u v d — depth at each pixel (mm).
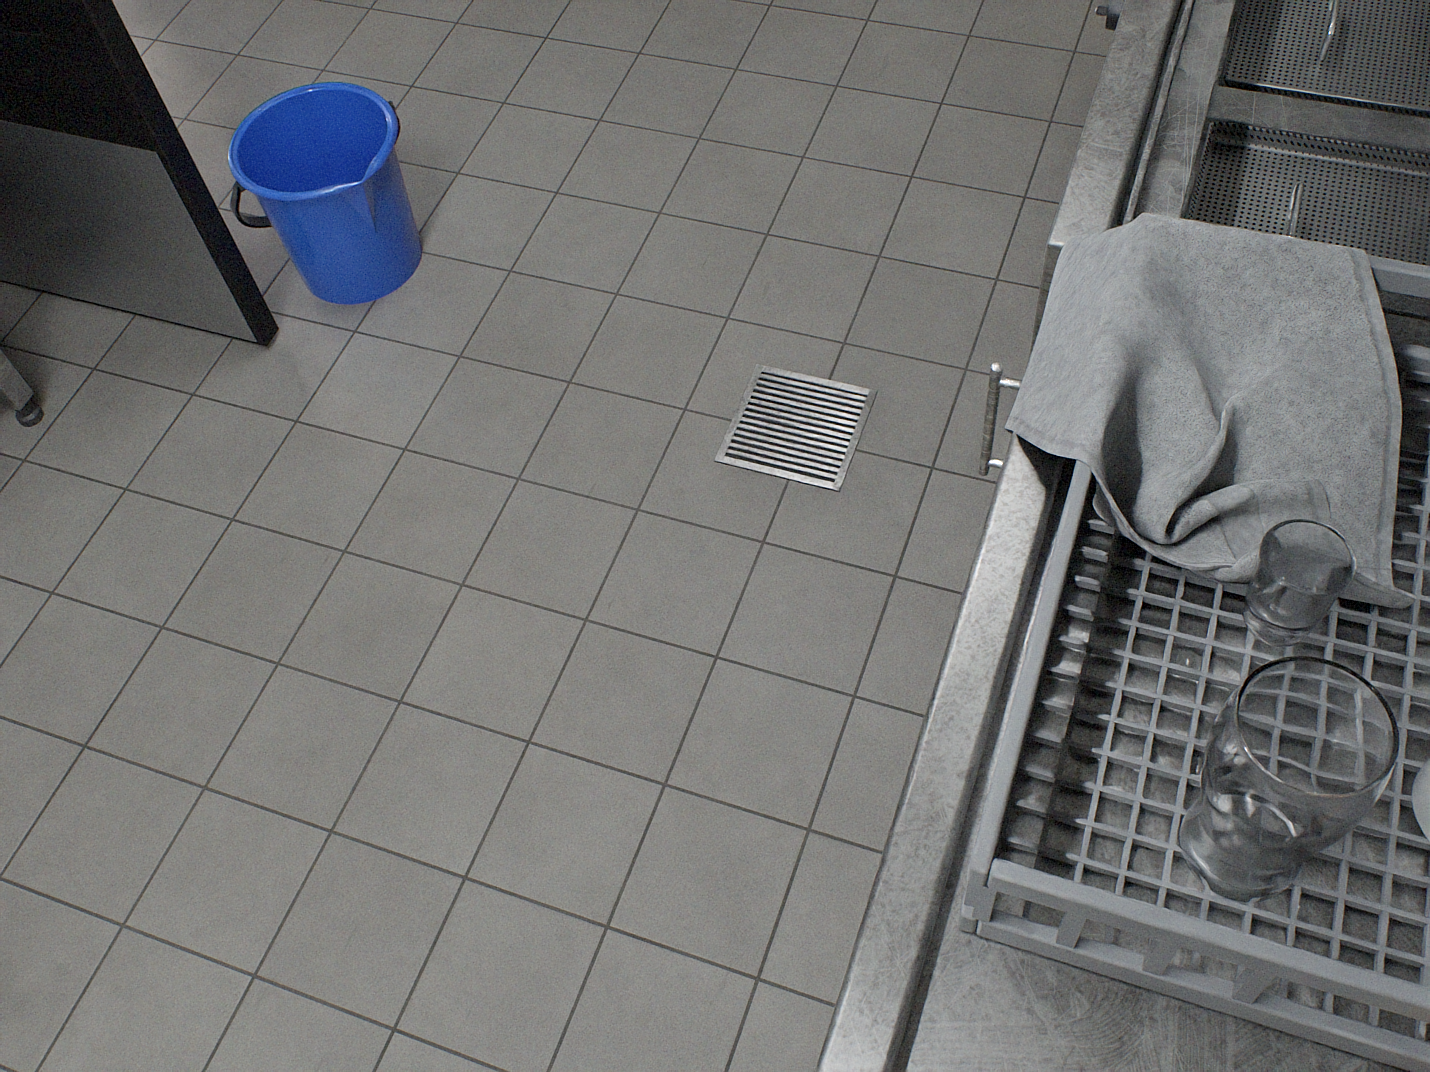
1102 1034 756
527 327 2274
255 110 2222
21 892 1797
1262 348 936
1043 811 817
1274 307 936
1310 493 882
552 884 1741
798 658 1890
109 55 1809
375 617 1986
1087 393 878
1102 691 869
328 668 1945
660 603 1957
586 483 2086
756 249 2328
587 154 2497
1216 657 875
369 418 2195
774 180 2417
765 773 1800
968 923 778
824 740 1819
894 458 2063
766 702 1857
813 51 2603
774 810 1771
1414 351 963
